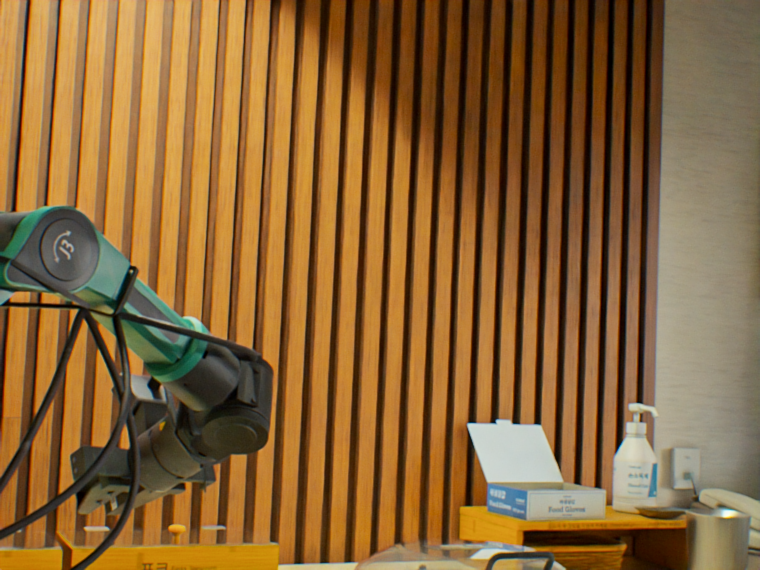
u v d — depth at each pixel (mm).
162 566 1484
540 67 2020
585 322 2033
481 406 1937
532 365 1981
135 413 1062
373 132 1886
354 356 1867
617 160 2075
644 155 2112
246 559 1529
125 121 1722
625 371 2058
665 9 2137
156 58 1746
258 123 1806
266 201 1821
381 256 1878
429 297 1927
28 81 1668
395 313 1883
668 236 2111
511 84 1995
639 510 1853
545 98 2040
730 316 2159
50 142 1691
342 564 1810
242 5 1806
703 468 2115
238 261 1796
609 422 2038
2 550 1404
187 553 1498
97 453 1013
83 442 1687
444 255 1925
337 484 1826
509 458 1893
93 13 1711
